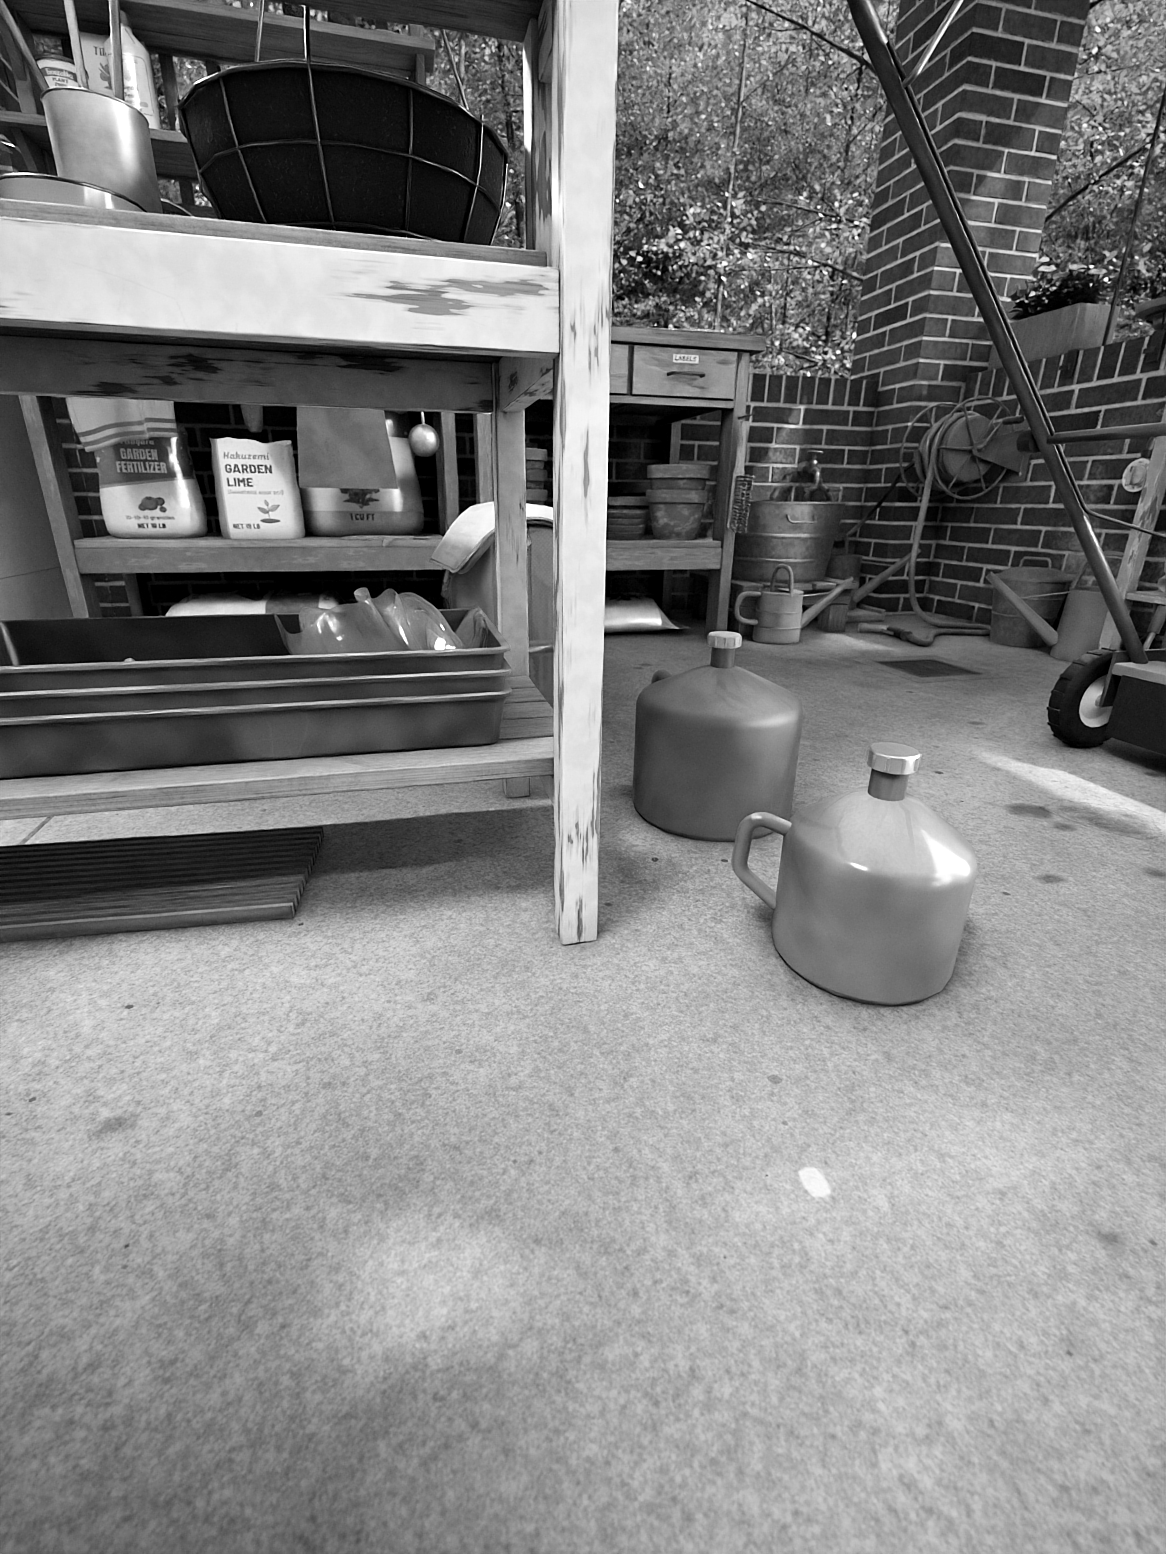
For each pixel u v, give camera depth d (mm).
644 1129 499
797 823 662
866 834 604
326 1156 476
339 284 472
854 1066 557
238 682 611
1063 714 1252
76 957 677
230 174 585
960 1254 419
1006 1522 308
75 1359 363
